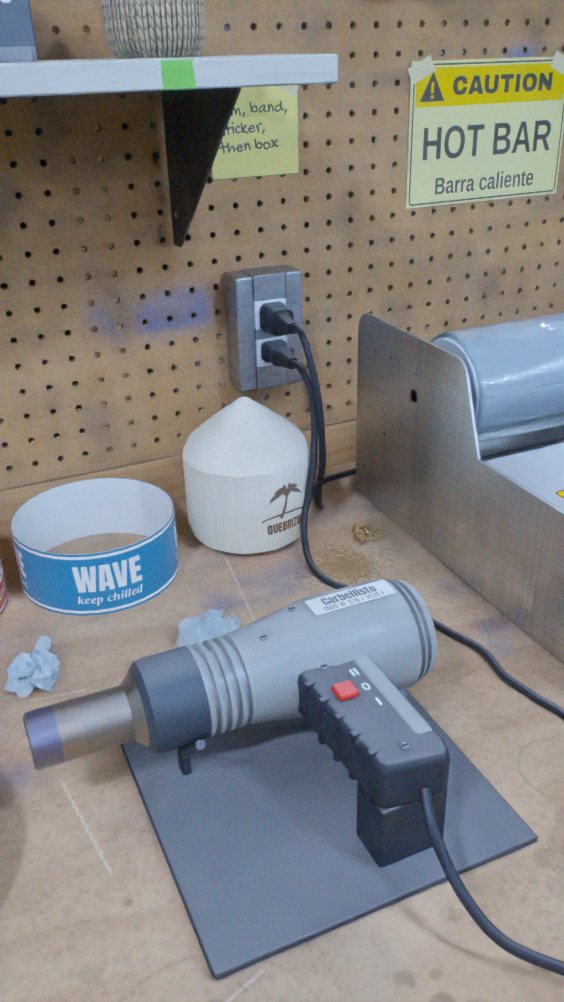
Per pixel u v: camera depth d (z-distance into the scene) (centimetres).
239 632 55.8
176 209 79.5
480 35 87.1
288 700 54.3
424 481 80.4
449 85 87.9
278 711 54.7
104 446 88.9
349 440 101.5
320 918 47.6
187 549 84.9
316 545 85.0
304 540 82.0
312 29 80.1
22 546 74.5
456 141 90.8
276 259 88.2
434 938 47.4
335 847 51.8
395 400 82.2
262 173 83.7
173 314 86.1
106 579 74.0
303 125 83.5
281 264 88.6
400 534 86.6
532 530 67.0
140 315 84.7
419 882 49.5
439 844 46.1
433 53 85.9
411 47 84.7
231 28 77.1
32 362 82.3
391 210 91.2
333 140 85.4
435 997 44.4
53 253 86.6
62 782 58.1
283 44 79.6
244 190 83.8
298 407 96.7
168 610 75.7
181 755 56.6
